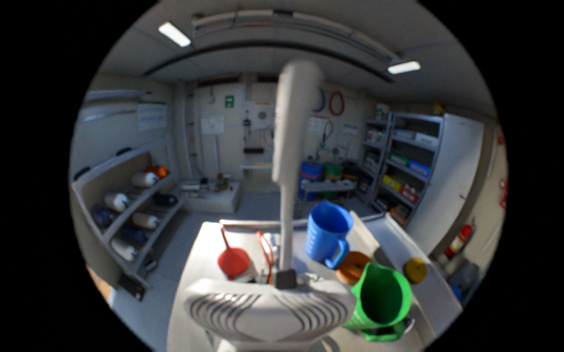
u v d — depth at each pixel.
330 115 1.883
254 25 0.405
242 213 1.734
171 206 1.168
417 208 1.068
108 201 0.300
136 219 0.664
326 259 0.291
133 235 0.491
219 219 1.547
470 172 0.314
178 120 1.507
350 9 0.205
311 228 0.291
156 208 1.063
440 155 0.697
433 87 0.520
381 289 0.152
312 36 0.593
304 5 0.253
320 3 0.216
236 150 1.925
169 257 0.806
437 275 0.148
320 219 0.367
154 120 1.033
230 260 0.258
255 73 1.449
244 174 1.939
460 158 0.433
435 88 0.507
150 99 0.822
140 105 0.679
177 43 0.358
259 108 1.687
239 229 0.415
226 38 0.553
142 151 0.623
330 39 0.591
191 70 0.953
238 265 0.263
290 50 0.859
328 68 1.171
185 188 1.562
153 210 1.004
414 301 0.101
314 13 0.319
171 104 1.316
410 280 0.196
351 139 2.110
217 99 1.525
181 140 1.664
